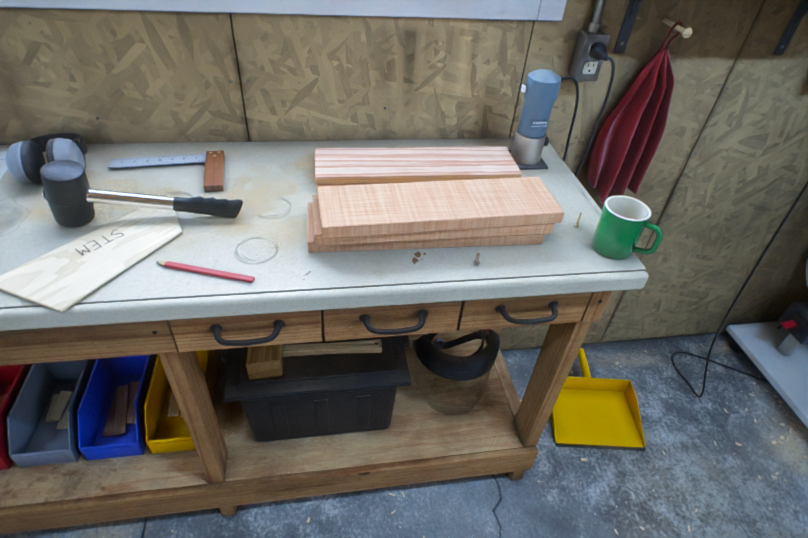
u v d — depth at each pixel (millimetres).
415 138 1294
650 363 1963
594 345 2014
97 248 891
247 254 916
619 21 1178
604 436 1705
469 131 1305
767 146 1488
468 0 1086
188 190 1056
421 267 919
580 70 1192
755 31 1246
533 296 991
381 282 883
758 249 1784
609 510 1521
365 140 1272
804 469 1663
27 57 1039
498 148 1204
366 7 1064
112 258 875
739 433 1752
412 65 1171
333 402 1301
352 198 939
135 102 1130
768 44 1274
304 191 1081
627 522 1497
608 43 1160
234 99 1159
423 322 951
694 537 1477
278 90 1161
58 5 978
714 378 1927
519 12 1119
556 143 1369
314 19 1075
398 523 1453
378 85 1189
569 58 1218
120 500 1258
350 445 1408
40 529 1287
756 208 1649
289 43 1099
